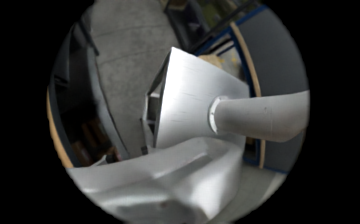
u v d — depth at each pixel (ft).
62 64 0.574
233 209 2.080
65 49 0.600
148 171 0.195
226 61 5.773
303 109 0.209
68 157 0.375
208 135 0.813
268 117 0.394
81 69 1.990
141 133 3.325
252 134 0.506
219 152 0.229
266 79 1.702
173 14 3.765
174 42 4.132
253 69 1.883
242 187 2.969
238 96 1.058
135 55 3.350
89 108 2.114
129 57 3.248
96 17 2.450
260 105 0.464
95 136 1.937
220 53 4.200
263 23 1.167
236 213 1.805
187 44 3.976
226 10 2.032
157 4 3.812
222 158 0.169
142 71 3.458
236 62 6.381
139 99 3.370
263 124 0.419
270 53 1.384
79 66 1.950
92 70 2.167
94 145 1.894
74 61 1.843
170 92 0.678
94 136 1.924
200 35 4.177
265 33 1.261
